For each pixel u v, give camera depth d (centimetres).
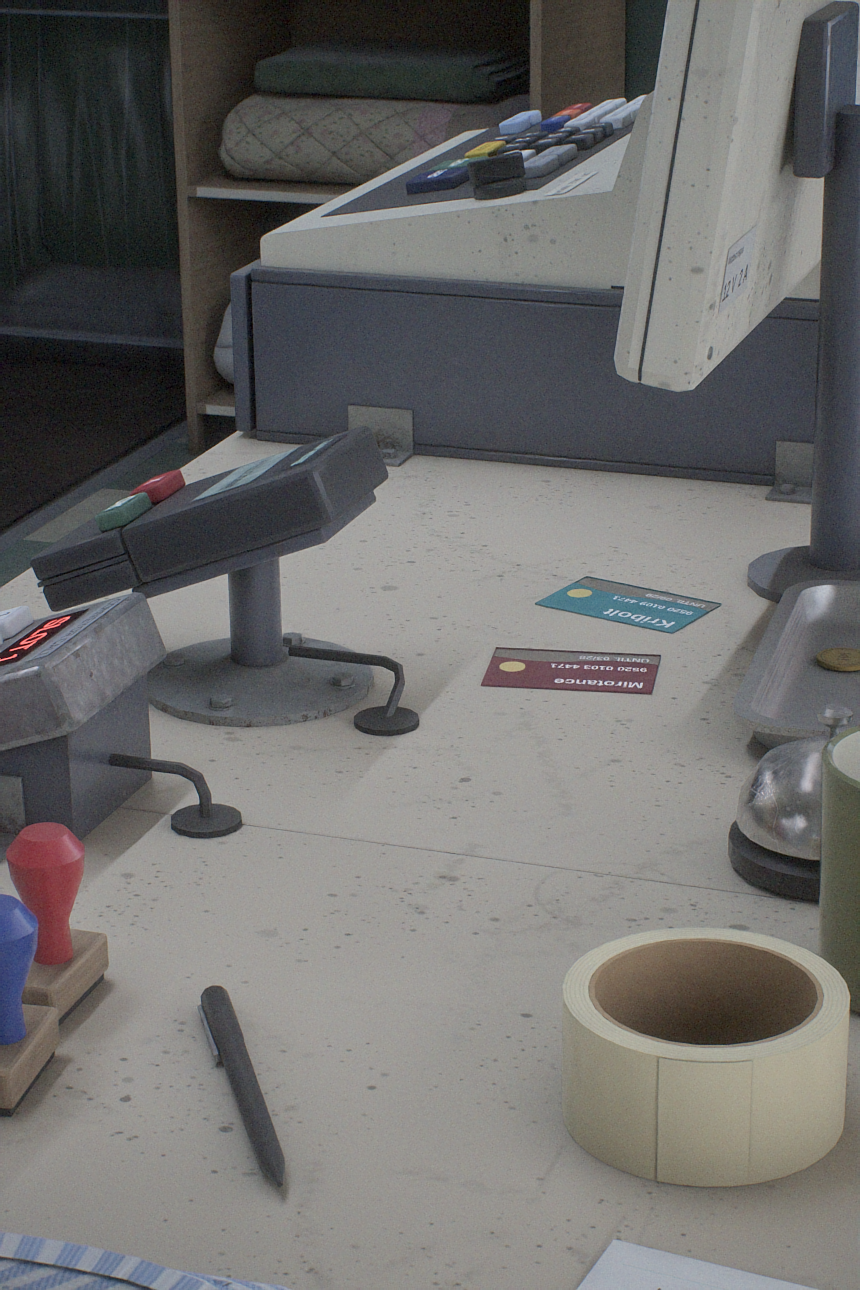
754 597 147.7
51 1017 99.6
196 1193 91.7
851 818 100.2
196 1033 102.3
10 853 101.9
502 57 483.2
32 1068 97.8
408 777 125.0
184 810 120.9
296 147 475.3
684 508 162.8
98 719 119.2
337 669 136.5
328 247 172.0
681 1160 91.5
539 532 158.8
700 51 126.8
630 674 136.7
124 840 118.7
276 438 177.0
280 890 113.8
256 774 125.5
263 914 111.7
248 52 502.2
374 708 132.1
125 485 482.9
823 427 145.7
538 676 136.5
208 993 103.1
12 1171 93.2
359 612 146.1
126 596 122.4
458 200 172.4
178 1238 89.2
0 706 115.8
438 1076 99.0
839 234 141.7
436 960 107.7
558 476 169.3
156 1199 91.4
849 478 146.1
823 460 146.3
